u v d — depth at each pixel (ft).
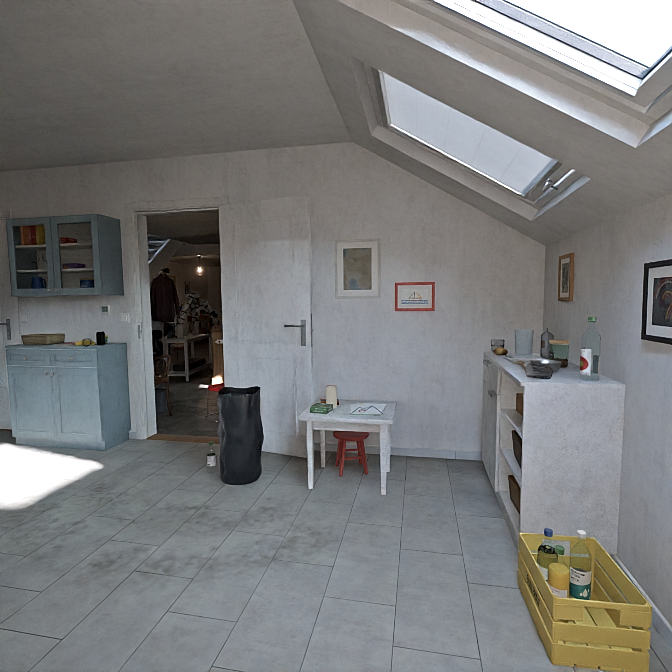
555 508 6.301
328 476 9.672
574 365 7.697
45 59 6.839
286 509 8.160
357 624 5.247
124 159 11.651
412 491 8.875
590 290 7.232
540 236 9.325
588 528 6.232
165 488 9.133
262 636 5.073
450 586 5.925
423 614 5.403
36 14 5.772
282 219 10.410
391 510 8.081
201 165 11.341
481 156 7.657
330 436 11.278
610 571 5.259
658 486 5.148
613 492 6.121
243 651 4.858
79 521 7.796
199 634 5.114
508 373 7.061
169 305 26.610
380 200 10.480
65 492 8.987
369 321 10.798
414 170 9.873
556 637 4.608
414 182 10.280
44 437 11.707
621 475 6.083
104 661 4.742
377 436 11.019
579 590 5.440
